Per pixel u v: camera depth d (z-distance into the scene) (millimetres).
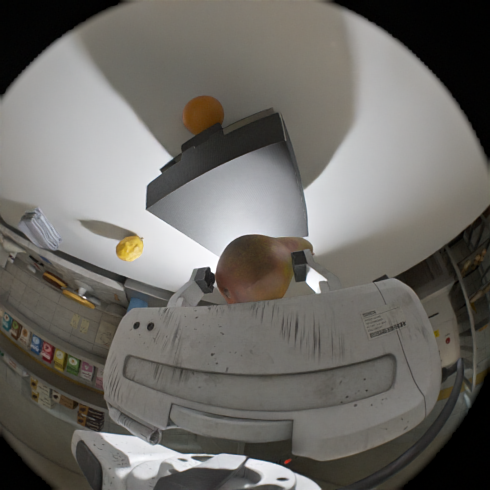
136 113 141
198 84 115
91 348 987
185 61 85
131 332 96
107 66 62
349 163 170
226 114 150
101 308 1166
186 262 466
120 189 258
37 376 437
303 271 106
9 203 222
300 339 61
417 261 299
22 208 263
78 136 146
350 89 80
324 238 316
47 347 638
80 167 201
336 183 206
